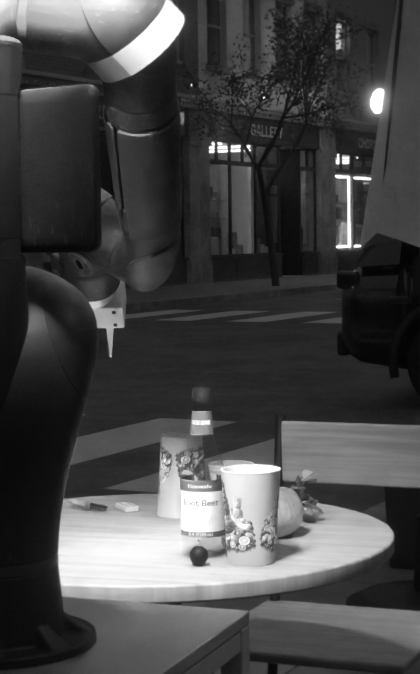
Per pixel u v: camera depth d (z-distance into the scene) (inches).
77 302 63.66
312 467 120.67
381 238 194.96
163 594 77.93
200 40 1389.11
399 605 185.43
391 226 183.71
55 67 1179.89
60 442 61.35
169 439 96.09
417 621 114.05
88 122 59.58
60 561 83.78
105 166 1271.26
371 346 448.24
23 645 60.54
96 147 59.69
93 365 63.18
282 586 79.64
